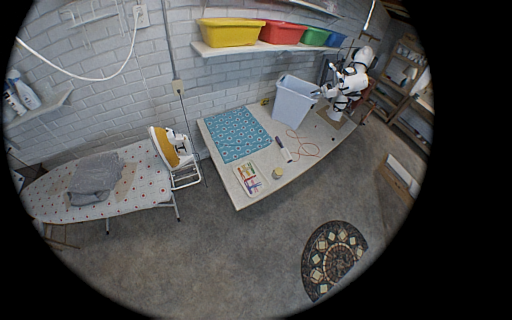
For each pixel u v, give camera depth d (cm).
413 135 137.1
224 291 62.8
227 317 45.1
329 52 130.8
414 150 133.4
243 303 53.9
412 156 125.8
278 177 75.8
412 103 134.3
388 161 127.8
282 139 97.8
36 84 43.2
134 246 86.1
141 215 110.8
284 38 68.9
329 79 155.2
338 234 84.8
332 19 99.0
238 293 60.9
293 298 51.0
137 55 66.8
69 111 63.9
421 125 133.9
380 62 206.3
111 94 72.9
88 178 48.5
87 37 47.1
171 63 76.7
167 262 79.9
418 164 110.4
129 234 94.0
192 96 101.1
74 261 57.2
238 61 96.2
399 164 118.4
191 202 126.2
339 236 83.0
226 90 109.6
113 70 65.1
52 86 50.2
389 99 187.4
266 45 69.0
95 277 53.6
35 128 54.6
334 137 96.0
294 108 93.4
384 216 80.3
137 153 70.1
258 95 129.4
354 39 132.1
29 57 34.1
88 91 64.2
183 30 68.3
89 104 69.0
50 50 39.9
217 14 68.8
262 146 93.0
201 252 89.3
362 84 49.3
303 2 60.0
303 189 130.2
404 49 141.7
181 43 72.8
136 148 72.1
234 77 104.2
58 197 42.7
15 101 32.4
